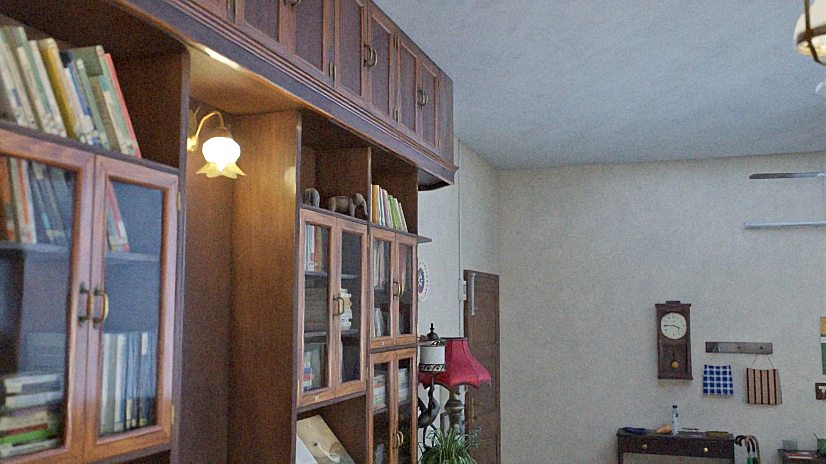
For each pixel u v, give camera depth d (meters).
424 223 4.962
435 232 5.183
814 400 6.089
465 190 5.959
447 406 4.548
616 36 3.594
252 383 2.707
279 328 2.692
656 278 6.559
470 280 5.872
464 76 4.219
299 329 2.720
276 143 2.764
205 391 2.604
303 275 2.760
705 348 6.383
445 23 3.431
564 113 5.023
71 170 1.724
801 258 6.211
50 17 1.875
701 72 4.144
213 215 2.681
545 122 5.268
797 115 5.071
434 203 5.181
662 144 5.977
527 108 4.897
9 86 1.579
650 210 6.626
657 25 3.454
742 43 3.688
